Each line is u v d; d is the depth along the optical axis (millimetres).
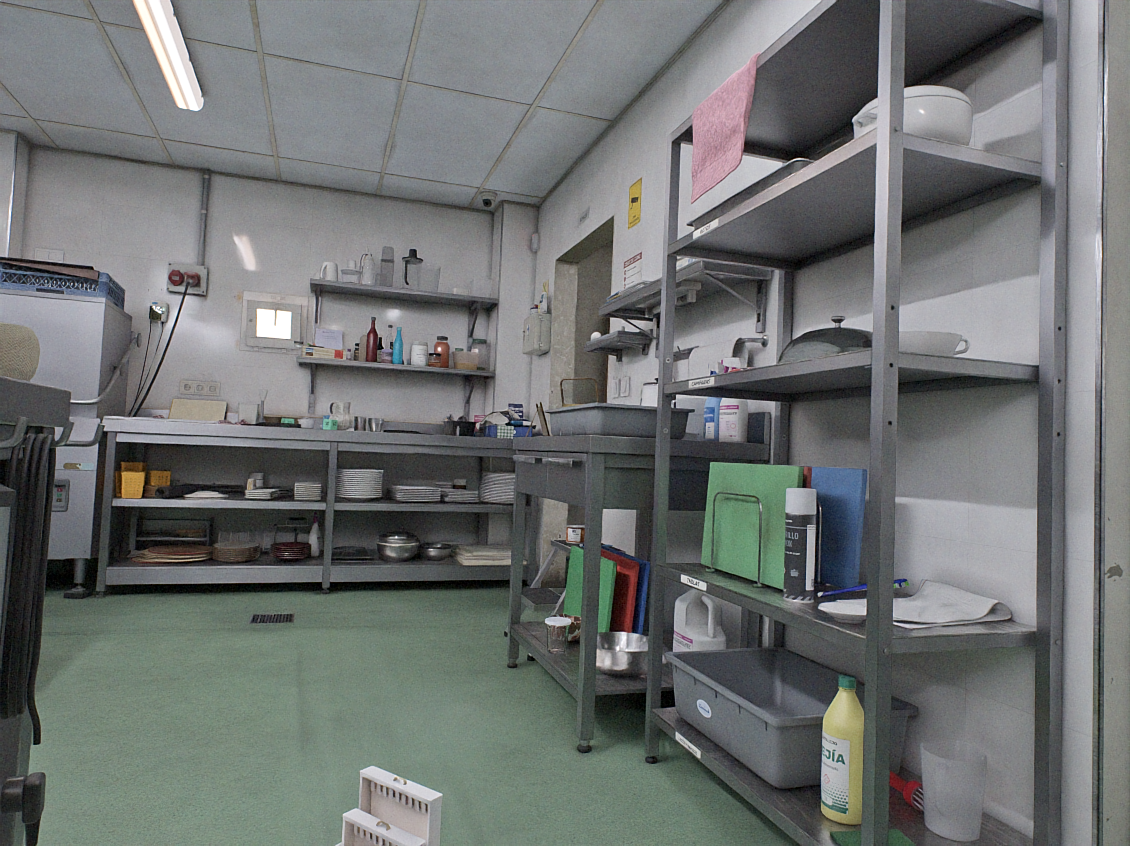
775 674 2133
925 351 1451
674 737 1917
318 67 3352
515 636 2834
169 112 3885
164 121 3999
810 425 2139
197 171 4691
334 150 4295
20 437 686
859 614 1363
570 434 2429
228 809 1700
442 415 5127
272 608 3754
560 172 4482
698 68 2936
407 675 2751
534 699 2545
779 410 2227
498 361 4983
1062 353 1408
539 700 2537
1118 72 1388
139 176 4589
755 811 1800
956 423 1648
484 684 2685
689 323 2886
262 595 4058
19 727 913
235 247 4748
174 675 2636
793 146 2195
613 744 2179
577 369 5449
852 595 1692
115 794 1747
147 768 1891
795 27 1583
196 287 4601
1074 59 1432
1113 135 1378
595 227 3977
